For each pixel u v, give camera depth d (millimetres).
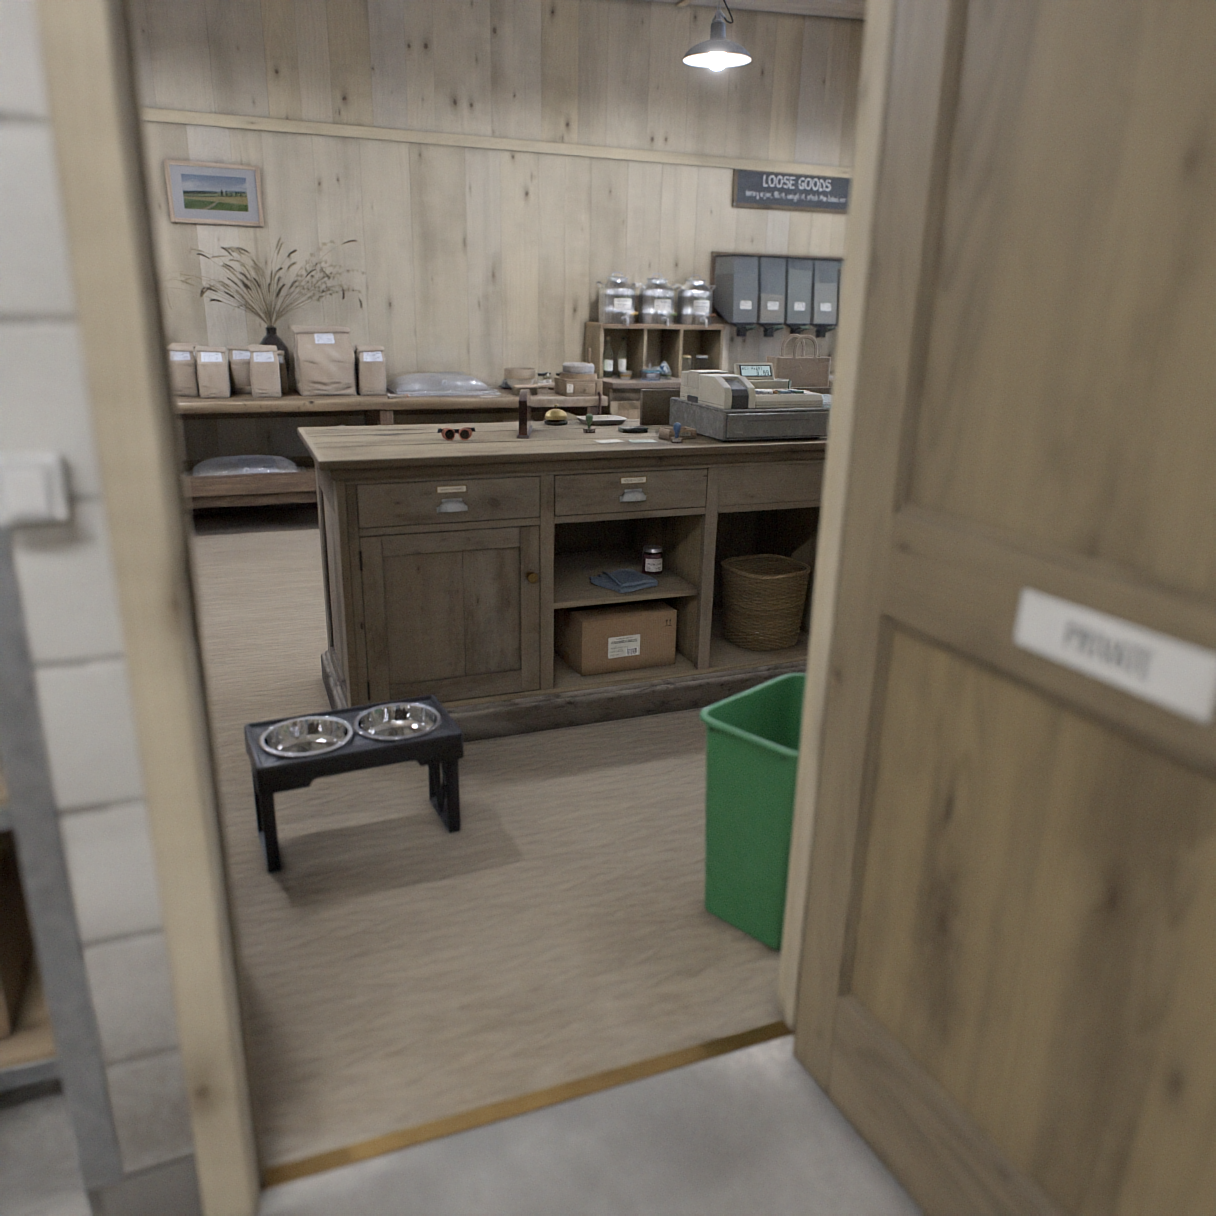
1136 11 995
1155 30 979
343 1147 1611
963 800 1351
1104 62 1035
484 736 3105
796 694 2368
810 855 1772
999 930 1313
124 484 1111
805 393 3288
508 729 3131
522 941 2141
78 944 1259
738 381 3237
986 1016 1354
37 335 1050
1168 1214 1113
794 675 2354
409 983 2002
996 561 1233
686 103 6510
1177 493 1010
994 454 1233
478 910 2245
